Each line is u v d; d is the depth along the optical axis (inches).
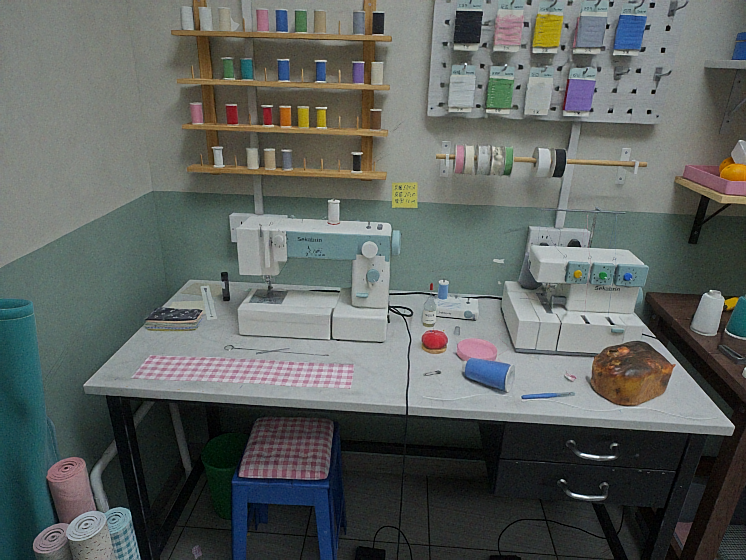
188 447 76.63
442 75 53.66
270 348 51.10
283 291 56.26
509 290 56.36
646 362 43.85
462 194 59.67
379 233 50.15
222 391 44.36
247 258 51.41
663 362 44.46
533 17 51.02
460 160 53.84
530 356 51.06
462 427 72.55
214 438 68.68
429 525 68.23
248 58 53.42
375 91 55.91
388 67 54.88
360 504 71.08
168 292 67.27
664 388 45.08
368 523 68.22
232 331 54.02
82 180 48.38
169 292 67.26
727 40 51.79
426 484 74.82
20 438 37.10
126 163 55.84
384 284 51.71
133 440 49.08
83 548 37.05
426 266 63.45
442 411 43.22
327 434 56.27
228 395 44.06
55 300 45.44
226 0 53.41
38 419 36.87
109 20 51.36
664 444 44.50
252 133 58.00
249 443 54.71
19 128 40.19
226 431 75.66
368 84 54.13
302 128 55.65
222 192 61.50
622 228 59.97
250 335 53.36
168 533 58.63
